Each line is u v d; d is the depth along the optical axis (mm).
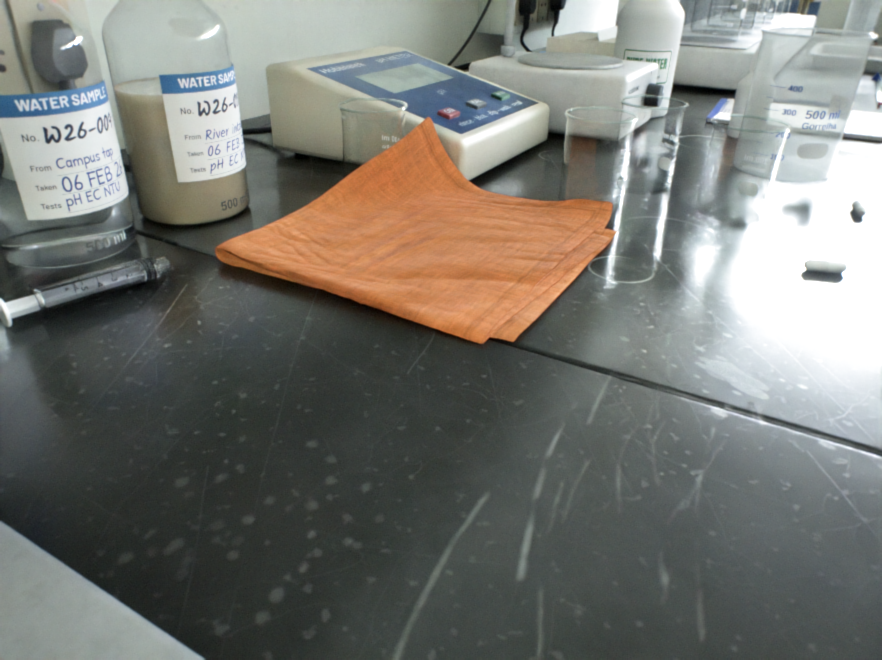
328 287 374
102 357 315
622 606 198
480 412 282
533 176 591
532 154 658
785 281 404
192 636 187
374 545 217
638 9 768
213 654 183
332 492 238
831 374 313
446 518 228
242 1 733
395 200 507
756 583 207
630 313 364
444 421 276
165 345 326
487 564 211
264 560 211
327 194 487
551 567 211
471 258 415
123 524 223
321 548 216
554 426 274
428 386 299
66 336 332
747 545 220
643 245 451
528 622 193
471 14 1170
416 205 503
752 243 458
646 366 316
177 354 319
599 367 316
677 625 193
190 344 327
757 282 402
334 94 573
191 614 193
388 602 198
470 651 185
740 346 334
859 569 212
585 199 500
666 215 506
